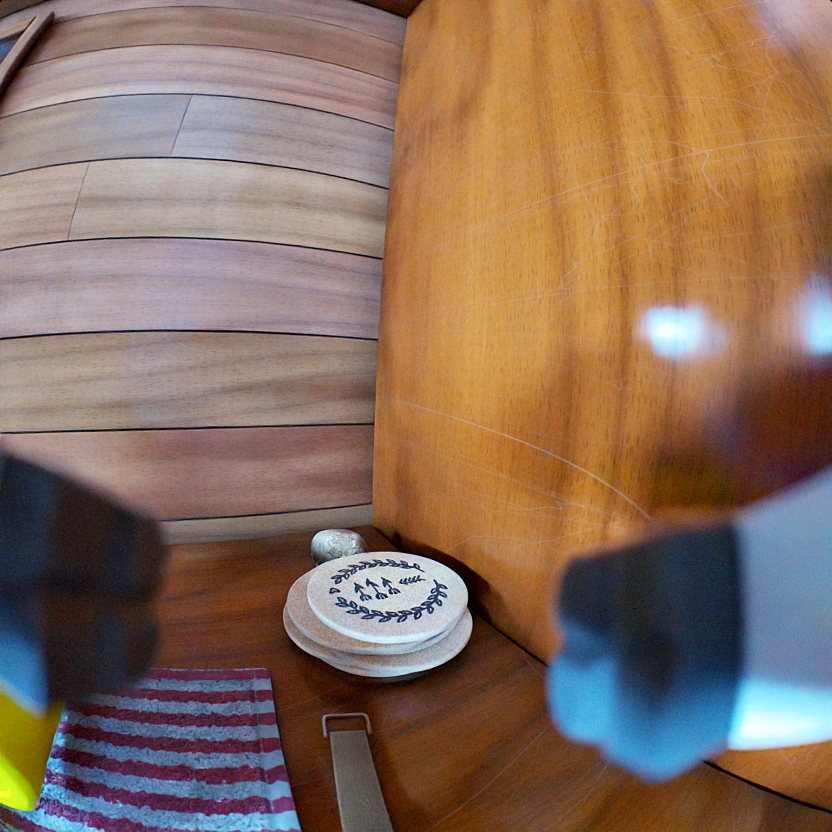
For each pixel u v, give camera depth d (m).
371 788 0.098
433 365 0.290
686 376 0.124
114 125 0.190
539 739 0.126
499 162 0.209
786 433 0.086
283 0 0.226
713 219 0.101
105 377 0.247
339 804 0.087
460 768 0.113
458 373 0.262
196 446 0.301
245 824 0.067
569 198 0.166
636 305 0.142
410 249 0.317
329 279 0.344
